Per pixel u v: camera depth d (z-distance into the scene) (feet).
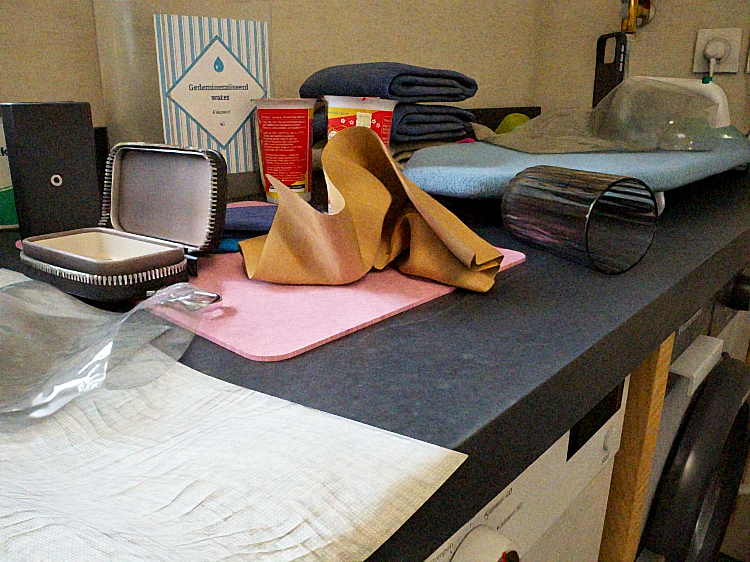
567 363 0.902
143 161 1.380
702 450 2.348
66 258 1.144
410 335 1.006
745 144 2.648
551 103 4.687
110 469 0.623
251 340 0.962
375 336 1.002
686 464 2.332
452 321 1.065
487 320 1.070
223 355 0.930
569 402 0.938
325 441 0.645
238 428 0.675
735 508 4.295
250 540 0.510
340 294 1.177
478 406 0.780
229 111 2.135
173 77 1.962
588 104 4.493
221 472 0.586
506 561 1.085
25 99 2.097
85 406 0.764
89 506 0.518
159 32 1.899
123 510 0.528
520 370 0.880
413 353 0.937
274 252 1.199
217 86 2.080
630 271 1.355
